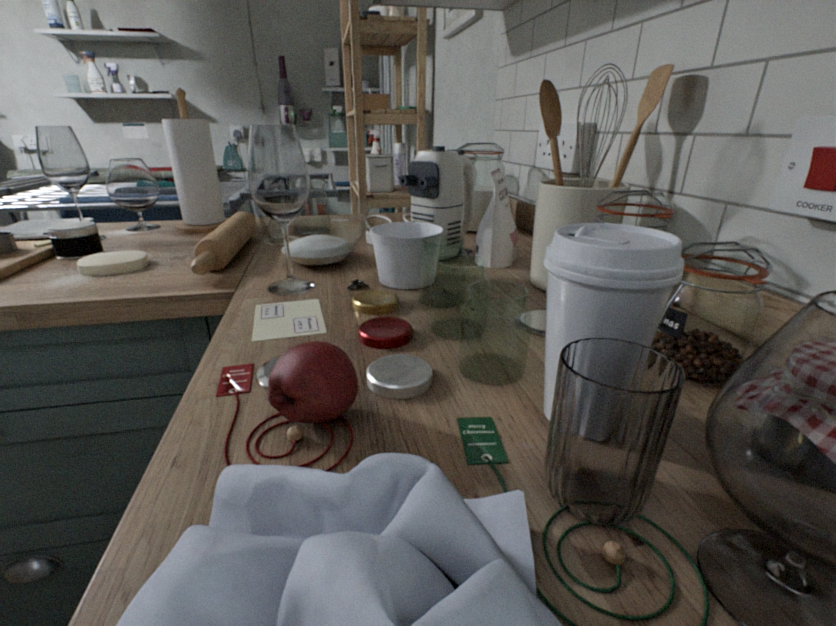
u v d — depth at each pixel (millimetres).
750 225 500
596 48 746
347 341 500
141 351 713
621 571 241
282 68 2845
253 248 883
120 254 766
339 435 348
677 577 238
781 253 468
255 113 2987
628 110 681
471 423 359
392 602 157
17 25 2580
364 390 407
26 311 611
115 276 720
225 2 2717
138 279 705
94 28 2651
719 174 534
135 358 716
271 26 2810
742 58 494
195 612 191
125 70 2760
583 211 577
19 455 746
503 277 710
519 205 1052
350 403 343
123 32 2512
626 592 230
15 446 738
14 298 628
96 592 231
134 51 2731
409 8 2113
